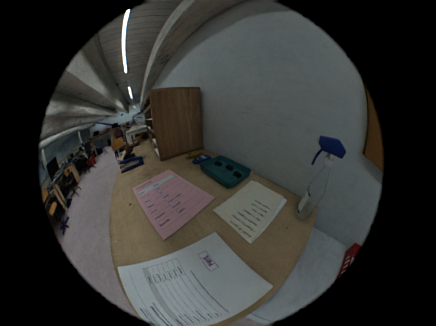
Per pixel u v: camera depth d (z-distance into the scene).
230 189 0.380
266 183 0.392
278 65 0.211
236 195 0.350
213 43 0.344
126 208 0.283
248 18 0.125
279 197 0.316
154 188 0.388
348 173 0.128
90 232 0.601
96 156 3.605
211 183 0.416
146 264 0.136
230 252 0.182
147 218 0.263
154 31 0.458
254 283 0.102
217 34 0.289
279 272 0.109
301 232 0.181
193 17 0.190
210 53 0.397
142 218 0.260
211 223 0.261
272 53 0.197
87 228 0.621
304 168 0.277
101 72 0.589
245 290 0.091
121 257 0.127
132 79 1.843
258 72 0.283
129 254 0.145
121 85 1.884
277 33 0.119
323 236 0.181
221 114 0.528
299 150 0.279
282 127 0.307
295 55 0.140
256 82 0.312
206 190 0.382
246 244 0.197
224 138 0.573
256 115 0.375
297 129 0.264
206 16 0.189
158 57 0.655
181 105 0.554
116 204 0.290
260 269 0.131
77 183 1.504
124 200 0.316
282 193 0.331
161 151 0.585
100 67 0.483
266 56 0.221
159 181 0.429
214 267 0.151
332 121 0.151
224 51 0.333
